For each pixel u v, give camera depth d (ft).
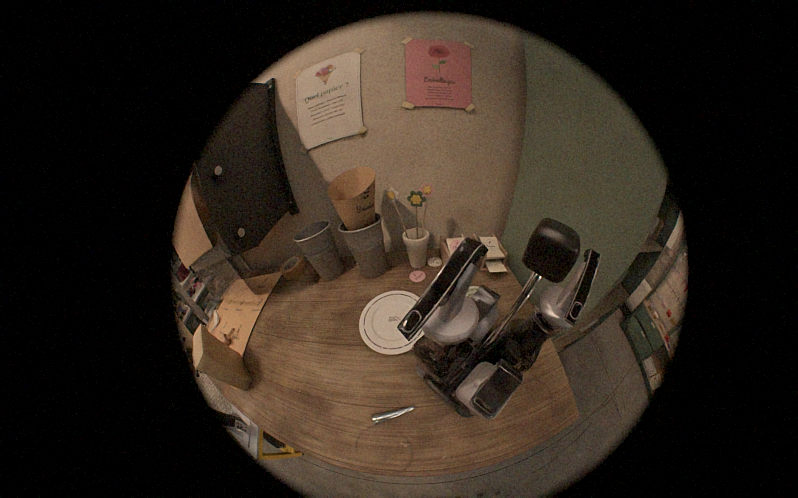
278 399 0.497
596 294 0.587
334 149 1.000
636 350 1.781
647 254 0.797
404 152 1.148
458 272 0.232
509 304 1.166
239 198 0.517
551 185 0.851
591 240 0.608
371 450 0.424
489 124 0.978
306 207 1.327
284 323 0.983
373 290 1.312
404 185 1.373
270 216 0.925
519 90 0.659
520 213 1.331
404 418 0.597
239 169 0.419
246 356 0.628
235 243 0.552
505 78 0.586
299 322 1.015
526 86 0.602
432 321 0.312
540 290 1.153
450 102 0.830
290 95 0.413
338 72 0.434
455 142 1.114
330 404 0.597
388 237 1.769
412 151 1.150
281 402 0.491
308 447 0.320
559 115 0.477
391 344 0.907
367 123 0.901
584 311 0.676
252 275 1.474
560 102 0.392
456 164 1.267
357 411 0.598
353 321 1.071
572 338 1.991
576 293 0.233
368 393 0.693
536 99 0.566
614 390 1.453
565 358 2.903
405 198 1.469
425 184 1.169
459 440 0.491
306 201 1.281
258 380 0.530
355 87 0.611
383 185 1.344
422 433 0.532
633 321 2.280
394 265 1.567
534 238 0.193
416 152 1.160
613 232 0.437
